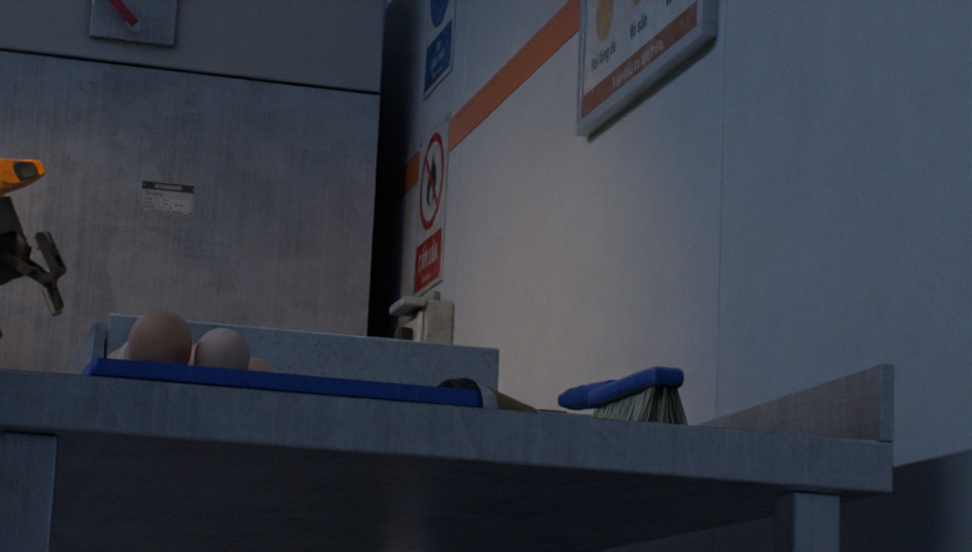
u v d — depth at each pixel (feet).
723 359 7.449
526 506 6.317
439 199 11.745
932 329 5.945
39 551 5.078
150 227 11.956
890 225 6.266
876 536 6.160
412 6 12.948
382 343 7.023
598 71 9.020
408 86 12.841
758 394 7.113
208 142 12.127
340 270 12.187
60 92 11.965
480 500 6.207
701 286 7.726
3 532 5.065
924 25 6.175
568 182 9.451
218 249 12.031
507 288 10.258
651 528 6.823
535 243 9.865
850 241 6.525
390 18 13.550
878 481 5.544
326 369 6.961
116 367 5.392
